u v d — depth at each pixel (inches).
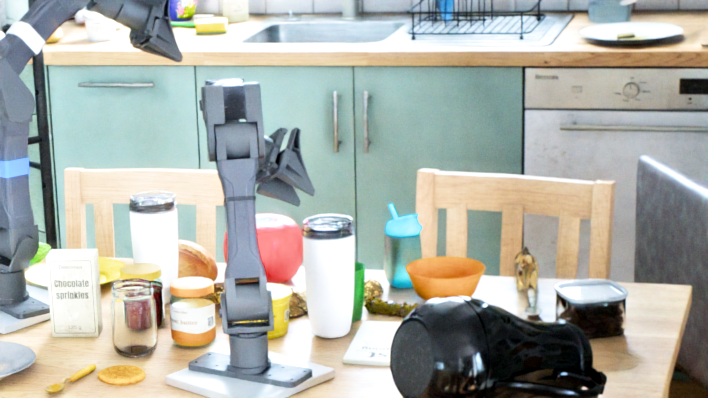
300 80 193.02
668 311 121.45
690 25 189.21
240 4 211.88
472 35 193.75
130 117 202.14
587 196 138.33
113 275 137.10
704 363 155.46
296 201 126.88
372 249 195.76
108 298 133.27
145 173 152.50
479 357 100.85
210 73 196.78
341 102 192.00
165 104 199.99
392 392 110.66
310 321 121.49
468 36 193.04
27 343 124.66
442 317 102.00
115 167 204.78
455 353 100.91
